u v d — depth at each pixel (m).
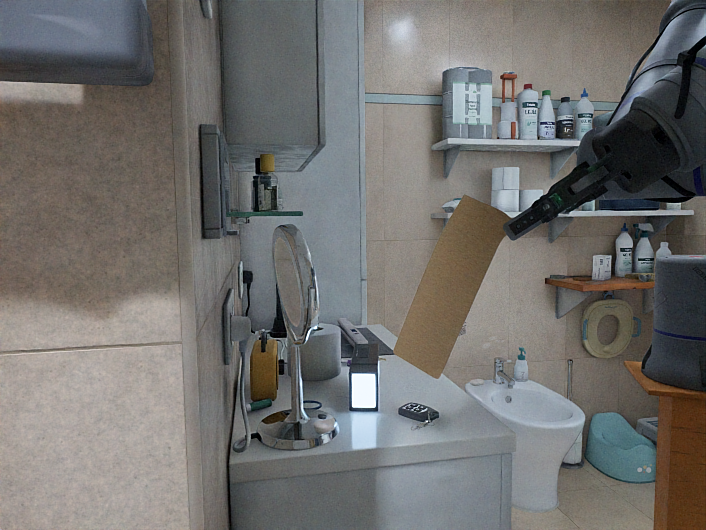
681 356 1.082
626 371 2.447
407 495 0.713
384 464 0.698
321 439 0.704
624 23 2.290
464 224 0.570
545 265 2.313
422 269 2.197
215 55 0.678
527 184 2.262
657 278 1.138
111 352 0.354
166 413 0.365
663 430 1.172
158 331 0.359
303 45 0.799
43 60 0.249
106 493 0.362
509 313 2.297
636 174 0.483
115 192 0.346
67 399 0.351
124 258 0.351
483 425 0.765
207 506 0.416
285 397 0.899
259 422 0.789
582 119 2.190
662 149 0.472
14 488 0.349
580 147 0.652
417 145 2.146
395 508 0.711
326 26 1.426
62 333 0.347
